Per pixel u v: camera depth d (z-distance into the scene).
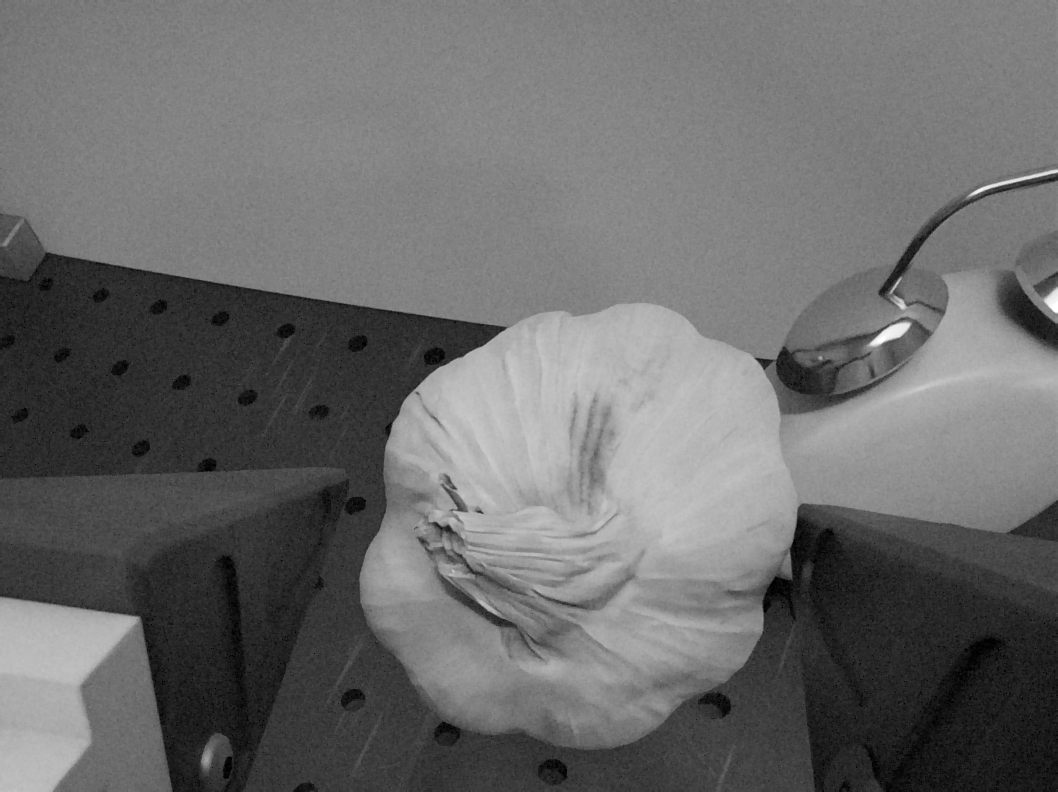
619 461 0.074
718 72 0.298
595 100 0.322
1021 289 0.244
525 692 0.084
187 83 0.397
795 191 0.320
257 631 0.073
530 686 0.083
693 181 0.332
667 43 0.298
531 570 0.071
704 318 0.380
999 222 0.303
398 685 0.367
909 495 0.266
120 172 0.466
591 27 0.303
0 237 0.534
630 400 0.075
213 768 0.064
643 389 0.076
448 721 0.096
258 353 0.475
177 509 0.060
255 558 0.069
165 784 0.058
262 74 0.375
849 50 0.279
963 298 0.244
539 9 0.306
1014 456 0.250
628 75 0.311
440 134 0.361
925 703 0.057
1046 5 0.254
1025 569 0.055
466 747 0.347
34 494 0.061
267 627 0.076
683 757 0.323
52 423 0.495
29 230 0.543
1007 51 0.265
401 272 0.433
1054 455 0.250
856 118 0.293
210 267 0.497
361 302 0.465
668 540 0.074
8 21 0.417
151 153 0.444
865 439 0.248
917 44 0.271
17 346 0.532
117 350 0.507
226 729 0.071
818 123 0.299
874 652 0.067
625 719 0.086
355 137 0.380
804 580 0.084
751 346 0.382
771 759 0.315
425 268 0.424
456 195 0.381
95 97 0.430
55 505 0.057
